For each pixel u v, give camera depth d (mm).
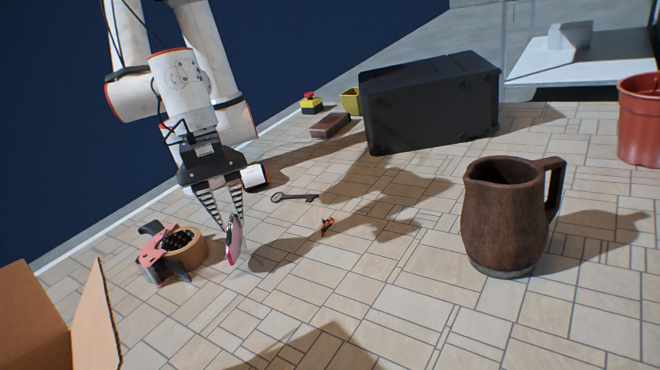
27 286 452
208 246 856
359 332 566
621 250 594
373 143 1048
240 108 1049
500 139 998
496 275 591
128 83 703
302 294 661
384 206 843
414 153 1035
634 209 666
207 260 810
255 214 934
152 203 1119
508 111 1142
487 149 967
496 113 999
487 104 969
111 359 325
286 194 989
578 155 853
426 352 515
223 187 1109
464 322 542
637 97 700
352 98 1337
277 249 790
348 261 710
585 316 510
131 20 787
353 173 1011
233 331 621
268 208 946
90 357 372
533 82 2860
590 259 592
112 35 712
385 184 925
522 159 568
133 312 715
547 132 976
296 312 628
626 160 784
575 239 635
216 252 828
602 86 3072
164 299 729
